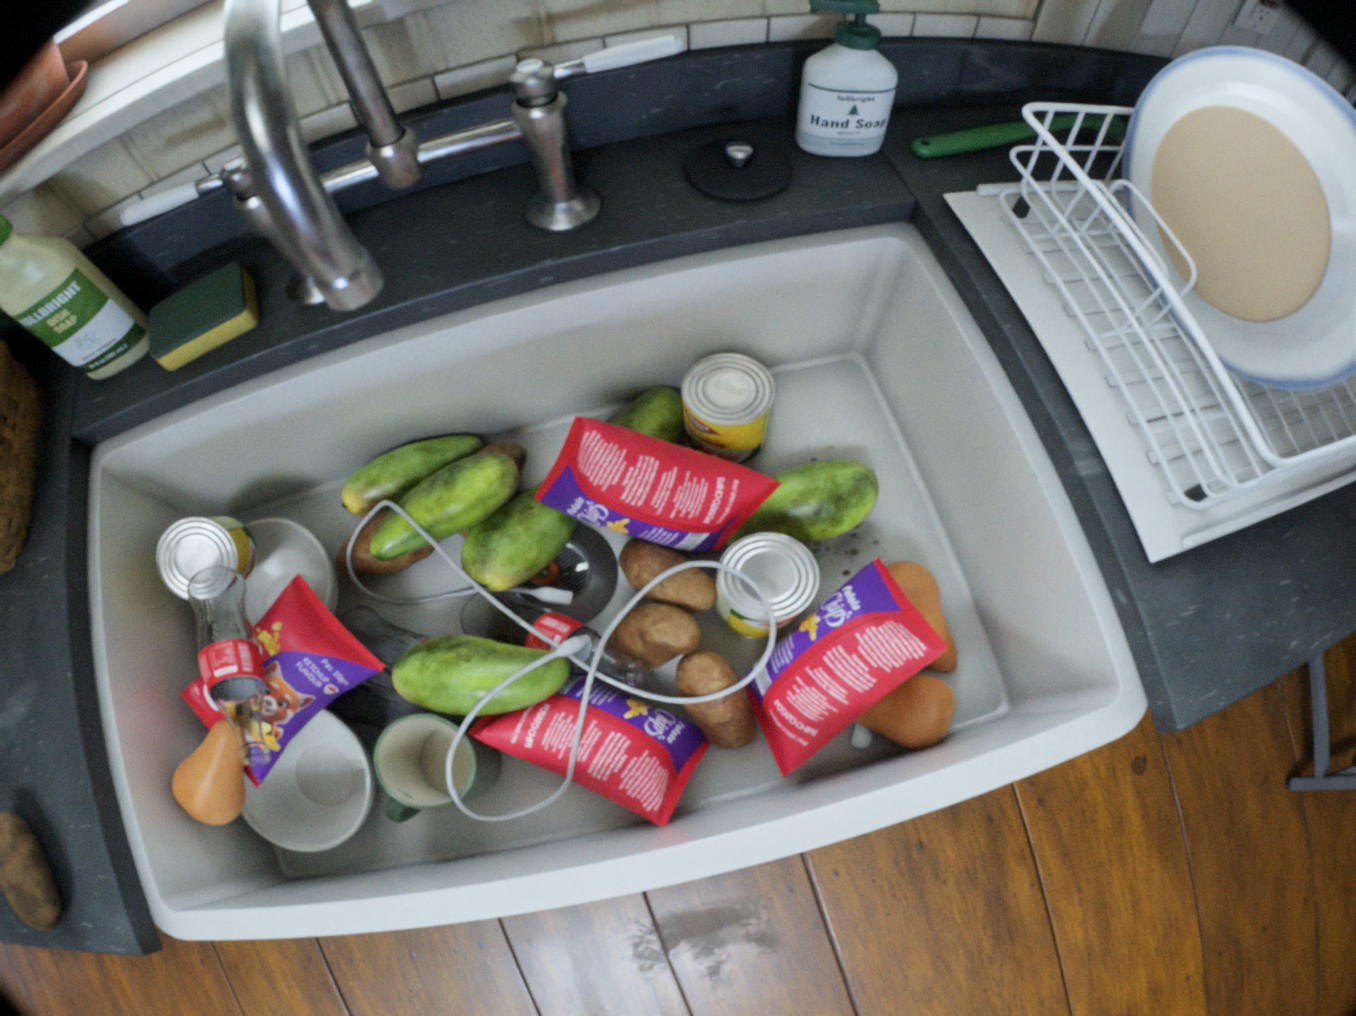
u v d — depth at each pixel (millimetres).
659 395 706
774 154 546
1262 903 1125
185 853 473
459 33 417
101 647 472
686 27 460
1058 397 484
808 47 489
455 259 528
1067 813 1229
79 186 392
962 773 441
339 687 551
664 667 667
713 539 663
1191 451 458
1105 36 491
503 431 733
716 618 679
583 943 1181
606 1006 1140
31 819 394
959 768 442
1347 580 437
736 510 608
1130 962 1117
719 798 629
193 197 379
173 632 583
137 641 522
